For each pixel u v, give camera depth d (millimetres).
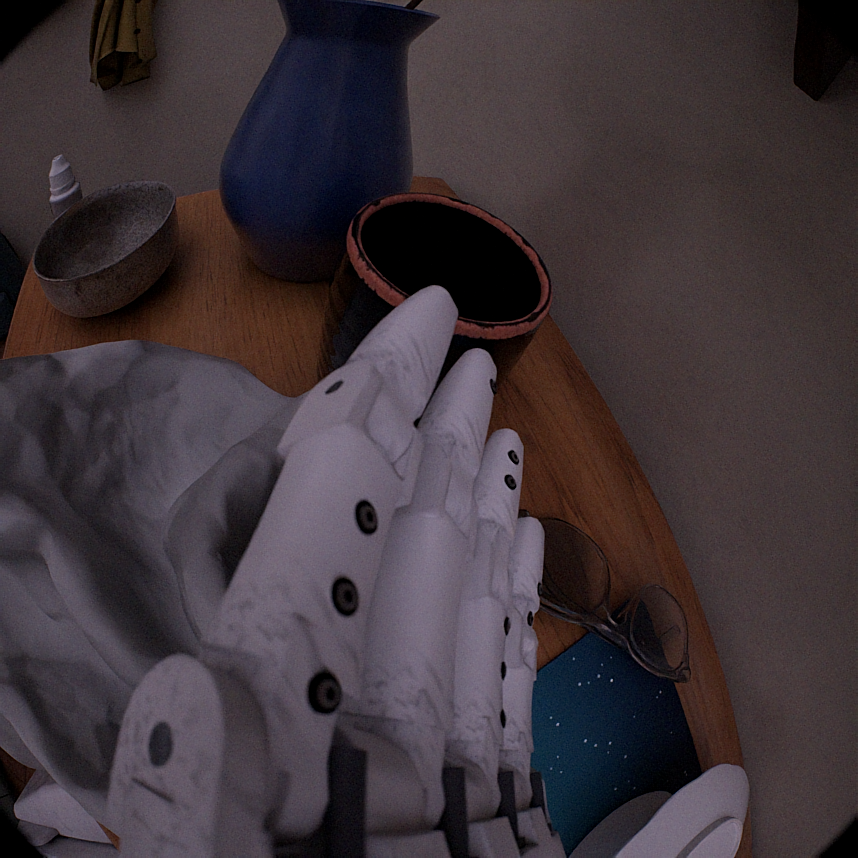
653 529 213
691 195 160
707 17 74
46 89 302
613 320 245
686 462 222
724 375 183
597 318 256
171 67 562
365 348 57
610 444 230
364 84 111
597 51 153
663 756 145
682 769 142
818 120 65
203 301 183
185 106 727
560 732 142
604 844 103
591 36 148
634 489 221
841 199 79
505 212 297
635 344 235
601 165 203
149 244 137
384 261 160
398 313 64
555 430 220
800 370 138
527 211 276
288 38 90
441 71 283
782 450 158
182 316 176
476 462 72
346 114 119
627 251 216
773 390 156
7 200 503
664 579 200
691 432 214
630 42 130
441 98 302
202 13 437
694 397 206
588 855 101
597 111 183
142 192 154
